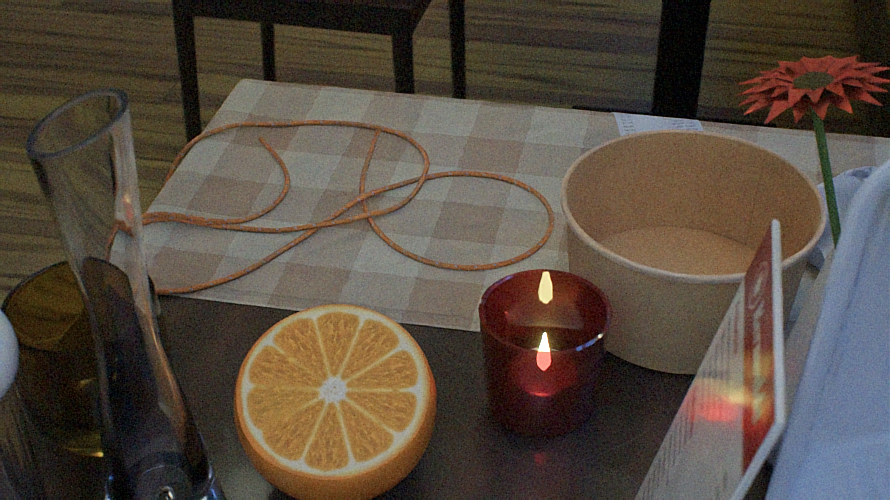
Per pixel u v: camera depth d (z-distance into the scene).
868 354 0.489
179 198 0.815
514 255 0.765
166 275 0.751
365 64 2.531
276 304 0.727
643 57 2.545
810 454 0.522
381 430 0.561
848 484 0.523
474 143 0.874
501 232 0.785
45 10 2.754
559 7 2.743
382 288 0.739
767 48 2.573
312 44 2.607
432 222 0.795
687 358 0.665
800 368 0.575
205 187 0.827
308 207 0.810
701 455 0.431
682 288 0.630
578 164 0.708
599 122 0.891
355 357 0.581
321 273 0.752
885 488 0.523
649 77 2.475
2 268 1.975
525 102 2.397
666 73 2.026
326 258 0.764
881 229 0.442
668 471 0.480
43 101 2.417
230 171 0.845
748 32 2.634
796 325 0.581
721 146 0.734
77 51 2.590
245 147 0.871
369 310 0.595
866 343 0.484
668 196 0.761
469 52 2.571
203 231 0.788
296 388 0.572
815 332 0.417
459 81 2.311
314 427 0.562
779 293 0.398
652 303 0.644
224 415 0.653
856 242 0.389
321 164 0.853
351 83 2.466
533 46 2.591
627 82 2.459
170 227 0.789
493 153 0.862
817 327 0.415
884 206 0.435
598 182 0.734
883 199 0.433
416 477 0.615
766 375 0.376
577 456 0.626
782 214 0.720
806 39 2.605
